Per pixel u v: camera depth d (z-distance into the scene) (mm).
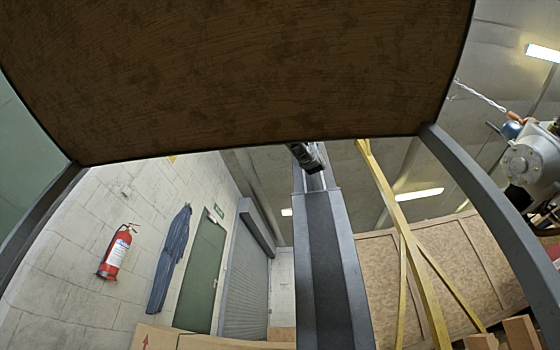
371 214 5047
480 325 708
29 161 709
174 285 1658
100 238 997
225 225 3224
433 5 138
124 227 1234
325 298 479
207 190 2772
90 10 131
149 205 1565
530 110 2186
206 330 1944
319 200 753
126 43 172
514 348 323
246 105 250
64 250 716
